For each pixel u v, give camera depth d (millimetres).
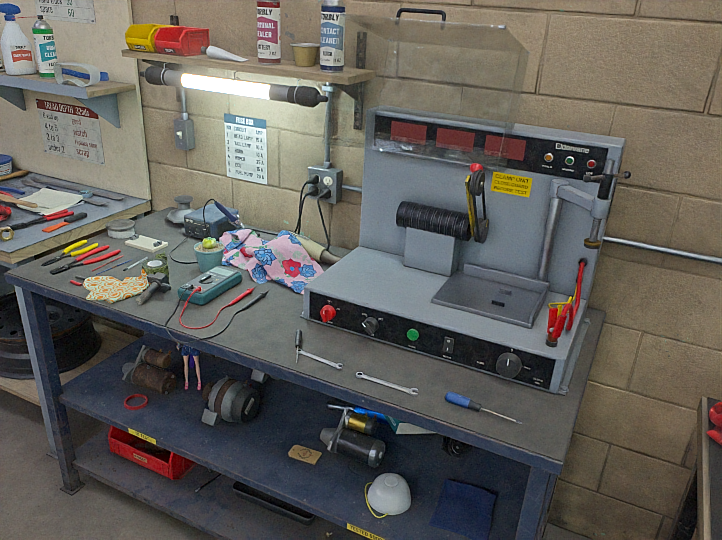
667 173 1566
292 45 1767
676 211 1592
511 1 1580
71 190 2471
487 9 1615
